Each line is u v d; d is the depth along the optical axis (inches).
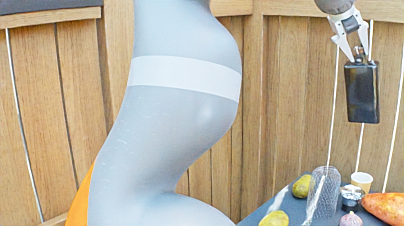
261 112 48.95
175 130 14.29
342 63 40.72
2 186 24.65
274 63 47.31
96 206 14.47
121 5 28.91
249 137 51.32
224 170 50.58
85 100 29.12
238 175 53.67
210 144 16.00
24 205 26.31
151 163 14.57
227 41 15.22
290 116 47.62
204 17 15.59
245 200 54.91
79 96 28.61
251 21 46.16
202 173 46.87
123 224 13.96
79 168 29.84
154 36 14.98
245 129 51.47
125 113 15.05
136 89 14.86
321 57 42.41
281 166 50.65
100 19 28.48
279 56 46.76
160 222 13.91
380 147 39.76
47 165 27.43
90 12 26.79
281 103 48.12
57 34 26.05
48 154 27.34
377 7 34.53
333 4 29.09
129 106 14.96
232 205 54.13
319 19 41.28
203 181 47.37
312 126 45.65
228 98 15.10
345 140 42.81
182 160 15.65
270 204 37.59
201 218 14.55
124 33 29.75
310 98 44.88
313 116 45.20
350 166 43.10
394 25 35.26
